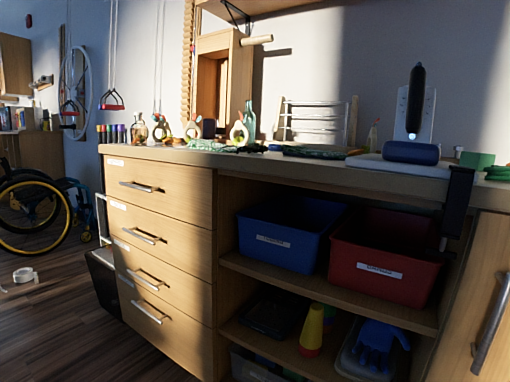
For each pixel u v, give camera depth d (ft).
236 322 2.440
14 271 4.440
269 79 3.536
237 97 3.348
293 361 1.971
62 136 8.086
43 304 3.863
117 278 3.205
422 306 1.456
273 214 2.762
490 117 2.212
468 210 1.136
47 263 5.181
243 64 3.330
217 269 2.191
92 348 3.145
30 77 9.476
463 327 1.155
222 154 1.826
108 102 6.005
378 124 2.857
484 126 2.253
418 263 1.426
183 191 2.167
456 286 1.194
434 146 1.140
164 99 4.802
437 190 1.121
